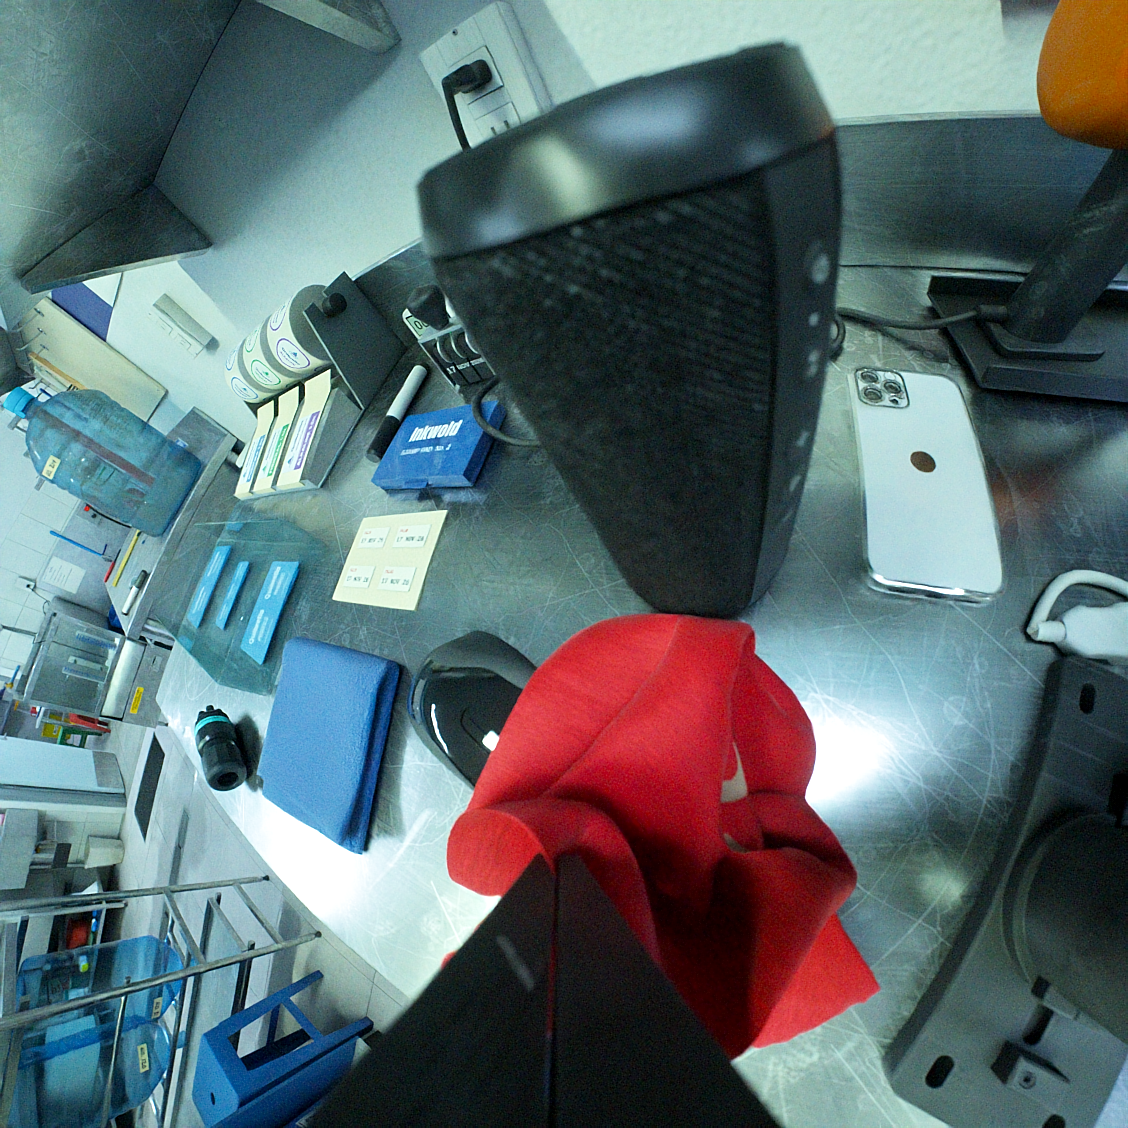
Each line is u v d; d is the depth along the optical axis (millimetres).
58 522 1544
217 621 355
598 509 100
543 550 225
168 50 103
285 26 129
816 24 107
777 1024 77
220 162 225
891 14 88
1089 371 120
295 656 248
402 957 144
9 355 517
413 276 355
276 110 188
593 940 51
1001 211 143
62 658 1555
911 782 109
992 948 63
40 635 1408
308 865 188
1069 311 111
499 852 117
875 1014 74
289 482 376
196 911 1159
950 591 124
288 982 869
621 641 152
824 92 142
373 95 188
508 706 150
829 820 117
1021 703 99
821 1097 64
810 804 123
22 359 560
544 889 67
